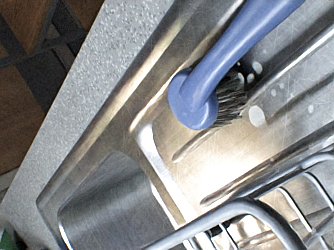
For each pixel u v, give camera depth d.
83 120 0.608
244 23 0.315
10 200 0.977
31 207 0.898
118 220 0.862
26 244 1.018
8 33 2.748
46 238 0.906
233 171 0.441
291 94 0.358
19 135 2.590
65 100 0.623
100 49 0.514
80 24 1.939
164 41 0.426
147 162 0.531
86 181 0.678
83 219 0.839
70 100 0.612
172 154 0.502
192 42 0.402
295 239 0.206
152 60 0.450
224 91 0.381
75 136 0.644
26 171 0.840
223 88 0.374
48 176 0.774
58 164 0.724
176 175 0.513
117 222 0.861
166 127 0.491
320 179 0.370
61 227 0.824
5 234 1.021
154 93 0.470
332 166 0.357
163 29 0.419
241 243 0.473
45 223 0.862
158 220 0.882
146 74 0.467
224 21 0.368
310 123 0.356
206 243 0.514
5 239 1.016
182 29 0.405
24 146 2.580
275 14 0.302
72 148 0.657
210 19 0.377
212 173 0.466
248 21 0.313
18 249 1.009
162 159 0.520
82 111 0.601
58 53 2.796
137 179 0.866
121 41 0.480
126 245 0.854
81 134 0.628
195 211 0.514
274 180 0.254
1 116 2.591
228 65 0.336
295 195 0.396
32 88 2.692
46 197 0.807
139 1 0.435
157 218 0.882
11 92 2.649
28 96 2.672
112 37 0.489
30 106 2.658
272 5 0.300
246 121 0.403
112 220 0.859
